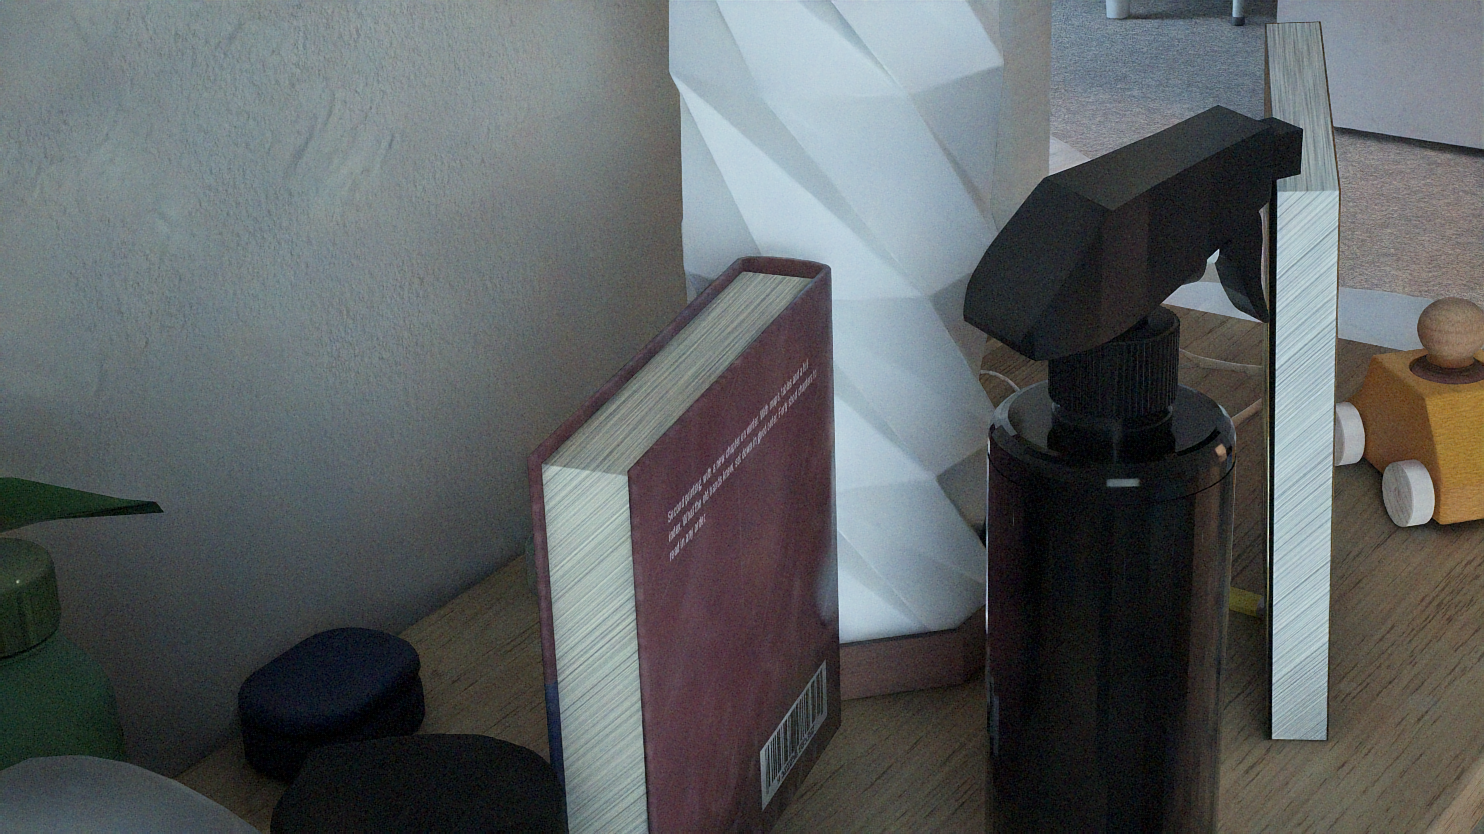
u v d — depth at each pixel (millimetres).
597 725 672
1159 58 4270
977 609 858
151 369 787
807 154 769
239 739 826
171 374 795
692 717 691
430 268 890
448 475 923
